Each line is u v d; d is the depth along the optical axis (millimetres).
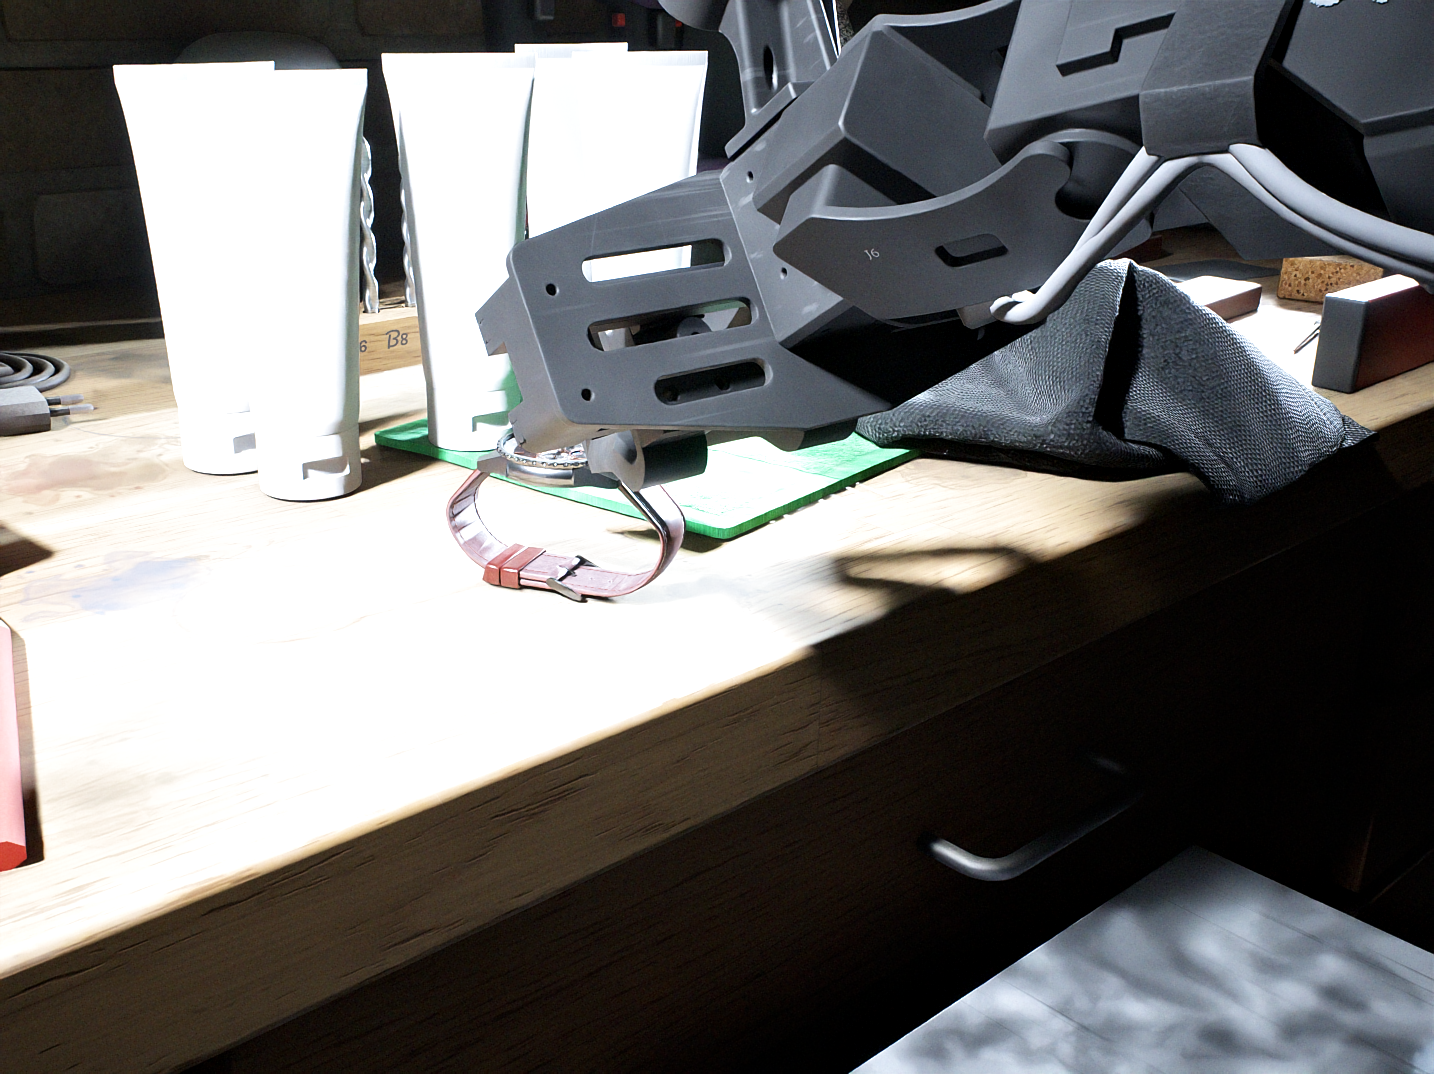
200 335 574
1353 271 955
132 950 326
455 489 588
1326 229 226
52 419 663
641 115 625
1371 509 736
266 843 349
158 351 783
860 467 610
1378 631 861
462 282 591
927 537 551
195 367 579
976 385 675
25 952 310
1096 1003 523
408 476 602
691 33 1107
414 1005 401
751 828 480
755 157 346
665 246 347
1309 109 241
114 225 937
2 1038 310
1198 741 694
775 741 460
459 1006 412
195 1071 420
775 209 315
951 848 542
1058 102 258
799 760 471
